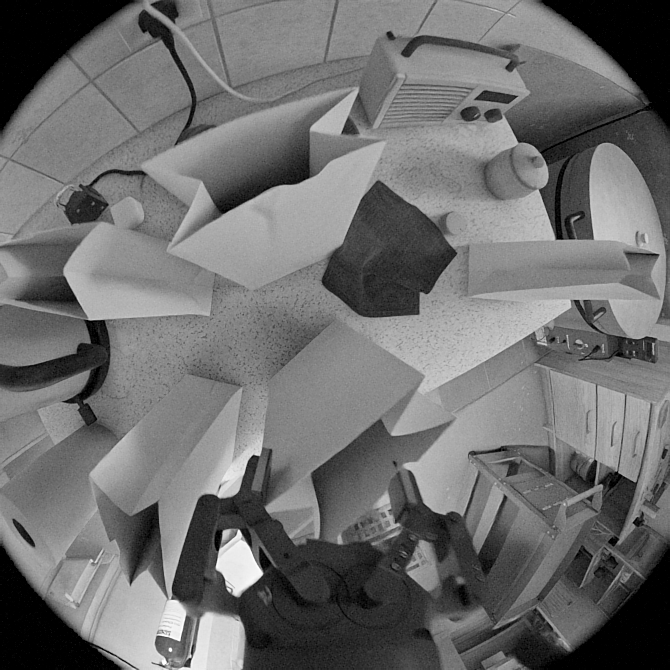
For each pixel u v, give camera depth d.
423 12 0.231
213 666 0.550
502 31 0.269
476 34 0.286
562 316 0.766
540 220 0.416
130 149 0.308
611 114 0.622
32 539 0.150
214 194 0.199
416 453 0.165
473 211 0.396
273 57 0.281
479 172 0.388
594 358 0.817
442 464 1.501
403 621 0.079
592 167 0.481
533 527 0.879
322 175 0.139
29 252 0.140
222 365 0.375
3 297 0.122
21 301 0.131
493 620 0.862
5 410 0.164
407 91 0.265
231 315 0.368
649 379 0.812
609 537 1.160
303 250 0.288
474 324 0.421
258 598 0.082
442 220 0.385
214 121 0.323
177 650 0.516
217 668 0.555
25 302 0.130
